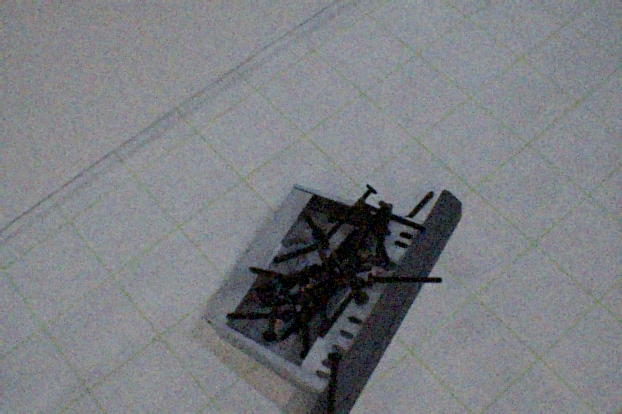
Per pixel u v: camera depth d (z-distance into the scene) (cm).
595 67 58.0
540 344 47.9
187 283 51.4
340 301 46.2
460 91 57.6
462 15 61.2
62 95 49.4
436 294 50.0
